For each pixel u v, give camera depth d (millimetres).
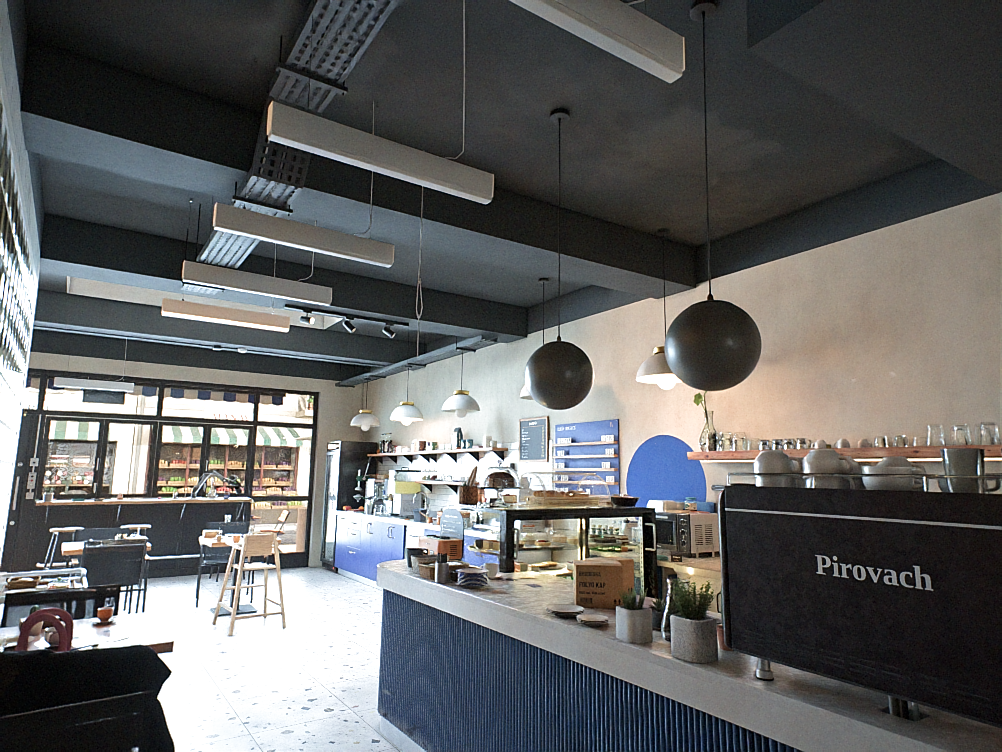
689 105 3182
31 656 2046
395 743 3499
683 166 3792
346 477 9667
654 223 4631
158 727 2118
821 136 3464
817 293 4217
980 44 2264
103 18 2675
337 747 3464
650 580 4215
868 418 3879
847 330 4032
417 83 3033
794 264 4373
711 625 1938
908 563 1441
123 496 8855
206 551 7579
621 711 2137
